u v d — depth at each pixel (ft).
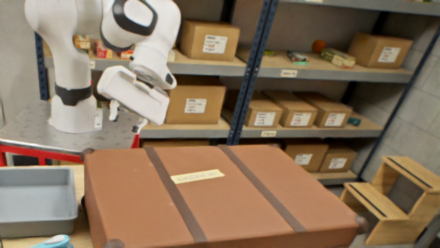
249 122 7.470
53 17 3.094
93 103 3.777
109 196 2.114
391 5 6.452
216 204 2.159
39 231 2.462
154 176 2.351
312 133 7.895
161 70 2.905
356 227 2.143
